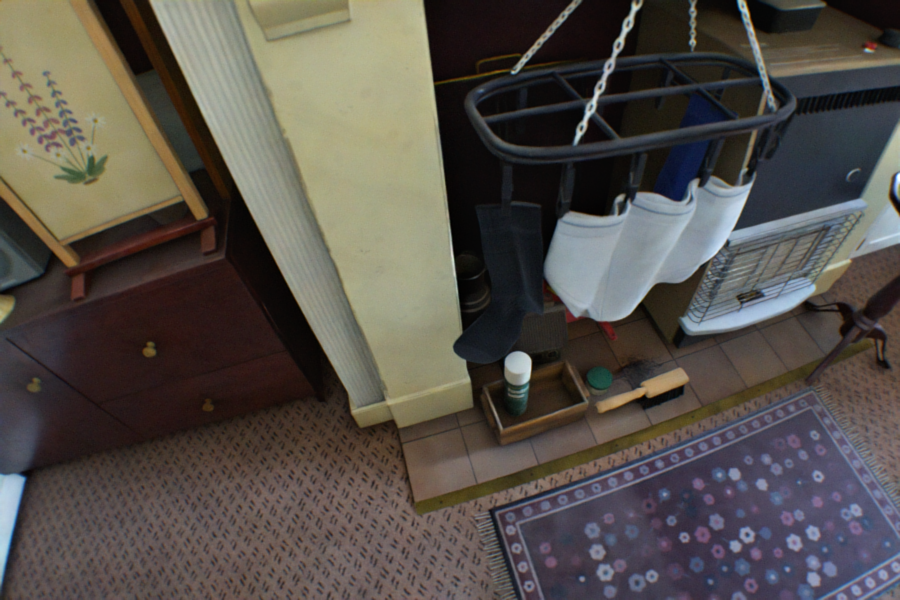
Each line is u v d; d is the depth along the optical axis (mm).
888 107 700
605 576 883
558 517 970
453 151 1142
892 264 1305
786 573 830
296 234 660
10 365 760
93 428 992
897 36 633
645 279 640
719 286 916
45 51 462
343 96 487
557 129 1125
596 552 915
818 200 834
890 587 777
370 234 655
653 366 1170
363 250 675
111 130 567
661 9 779
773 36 684
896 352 1111
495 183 1206
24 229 725
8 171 548
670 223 533
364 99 497
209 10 401
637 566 887
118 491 1081
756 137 682
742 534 893
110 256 708
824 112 676
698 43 720
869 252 1246
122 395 930
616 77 1079
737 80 524
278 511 1033
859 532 852
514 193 1232
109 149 586
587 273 581
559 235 537
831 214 843
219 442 1153
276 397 1097
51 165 567
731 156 740
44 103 505
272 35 396
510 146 451
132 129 578
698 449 1023
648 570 879
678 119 851
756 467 977
